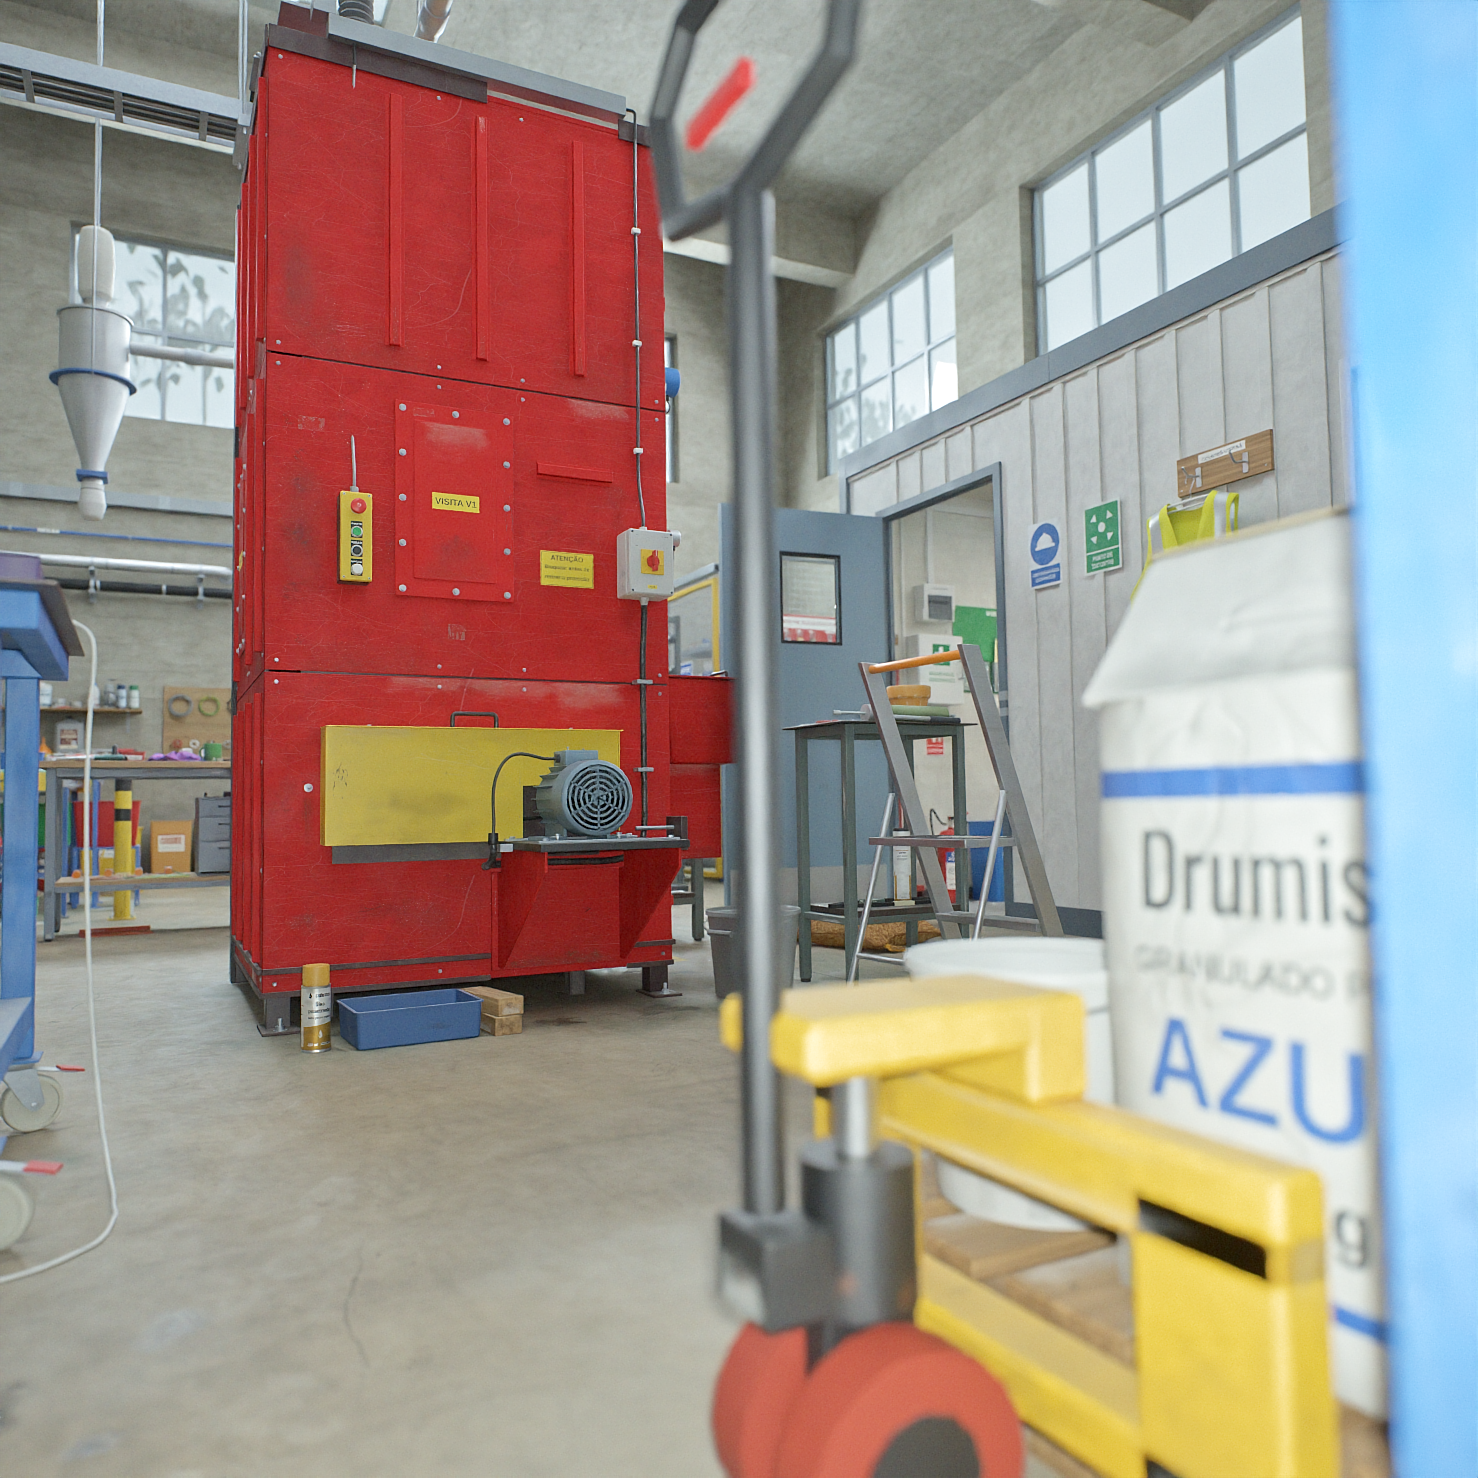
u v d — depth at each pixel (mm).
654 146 996
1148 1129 796
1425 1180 427
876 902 3546
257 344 3249
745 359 843
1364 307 452
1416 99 434
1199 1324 731
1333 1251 797
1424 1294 426
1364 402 451
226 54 8267
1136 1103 968
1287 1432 678
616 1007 3210
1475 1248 410
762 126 9263
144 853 8972
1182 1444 741
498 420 3280
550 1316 1267
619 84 8693
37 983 3834
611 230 3483
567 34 8118
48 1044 2811
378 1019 2700
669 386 3621
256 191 3345
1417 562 432
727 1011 882
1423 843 429
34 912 2042
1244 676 877
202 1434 1036
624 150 3517
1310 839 819
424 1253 1452
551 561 3338
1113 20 7244
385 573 3121
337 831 2937
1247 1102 859
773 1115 815
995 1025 843
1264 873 853
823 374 11400
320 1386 1120
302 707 3004
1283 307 3899
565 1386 1113
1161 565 1063
